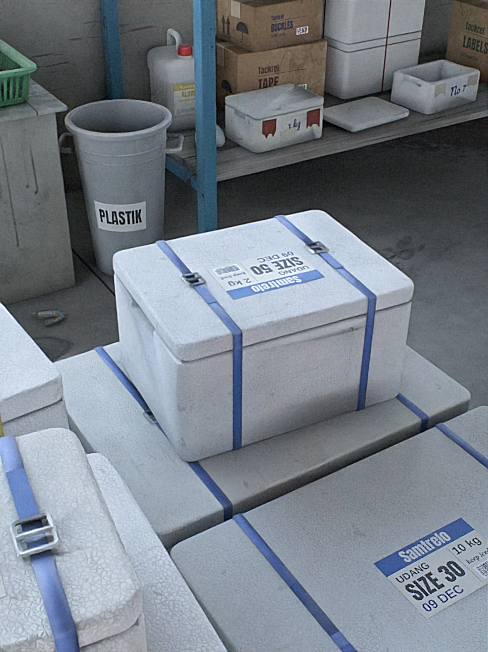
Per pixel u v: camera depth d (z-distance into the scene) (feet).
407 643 2.743
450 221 8.488
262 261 3.652
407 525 3.172
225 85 8.574
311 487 3.336
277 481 3.366
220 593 2.904
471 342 6.694
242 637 2.758
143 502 3.261
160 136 6.917
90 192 7.085
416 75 9.049
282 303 3.369
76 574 1.562
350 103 8.682
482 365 6.436
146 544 2.135
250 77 8.380
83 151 6.859
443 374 3.966
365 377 3.638
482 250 7.979
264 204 8.789
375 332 3.528
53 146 6.632
